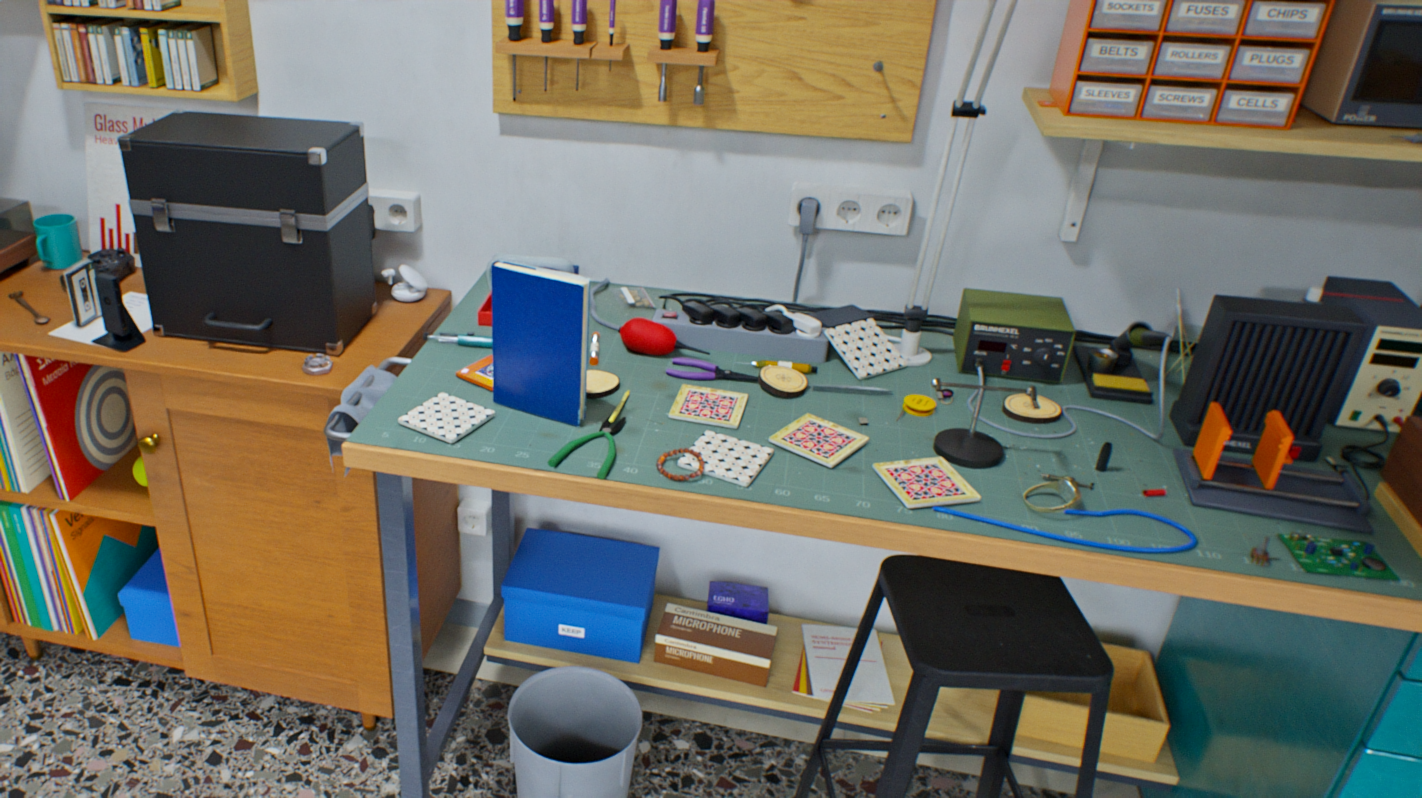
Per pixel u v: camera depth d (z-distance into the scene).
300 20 1.946
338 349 1.839
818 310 1.894
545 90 1.828
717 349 1.762
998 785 1.969
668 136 1.874
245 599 2.065
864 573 2.194
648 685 2.111
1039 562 1.303
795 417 1.571
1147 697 1.976
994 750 1.930
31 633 2.301
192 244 1.804
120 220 2.185
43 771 2.144
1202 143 1.430
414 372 1.688
